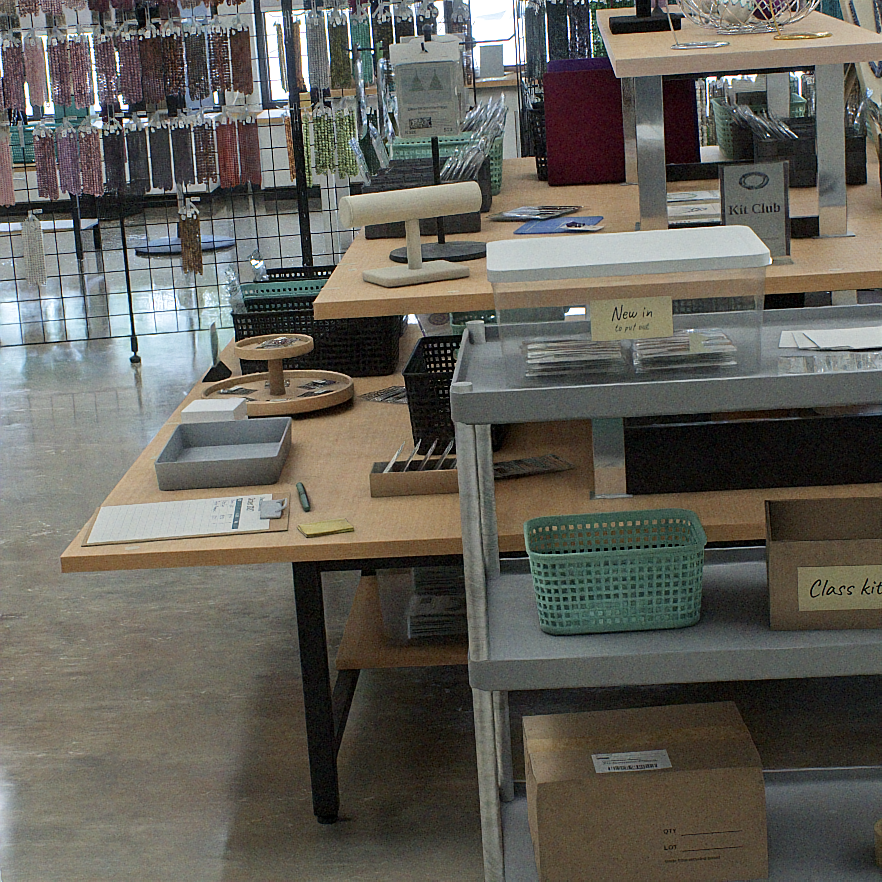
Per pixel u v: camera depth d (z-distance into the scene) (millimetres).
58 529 5343
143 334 7423
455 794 3542
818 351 2765
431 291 3181
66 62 7151
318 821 3464
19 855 3421
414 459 3720
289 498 3506
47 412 6719
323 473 3666
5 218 11796
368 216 3224
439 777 3618
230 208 11561
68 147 7259
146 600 4711
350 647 3906
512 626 2830
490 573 3040
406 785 3594
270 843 3400
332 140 7306
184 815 3533
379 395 4220
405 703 3975
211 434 3895
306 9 7233
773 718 3779
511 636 2791
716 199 3925
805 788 3095
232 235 10490
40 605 4728
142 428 6404
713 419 3862
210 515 3430
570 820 2789
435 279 3260
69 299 8885
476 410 2565
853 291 4089
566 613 2854
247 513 3427
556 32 7196
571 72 4382
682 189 4153
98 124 11907
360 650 3886
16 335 8124
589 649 2721
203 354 7495
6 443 6328
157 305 8587
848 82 4418
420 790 3569
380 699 4005
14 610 4705
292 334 4247
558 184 4319
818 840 2921
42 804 3619
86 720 4001
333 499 3492
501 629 2821
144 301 8706
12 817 3574
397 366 4525
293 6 12018
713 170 4268
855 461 3360
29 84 7163
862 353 2734
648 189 3436
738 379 2539
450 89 3344
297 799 3566
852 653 2611
